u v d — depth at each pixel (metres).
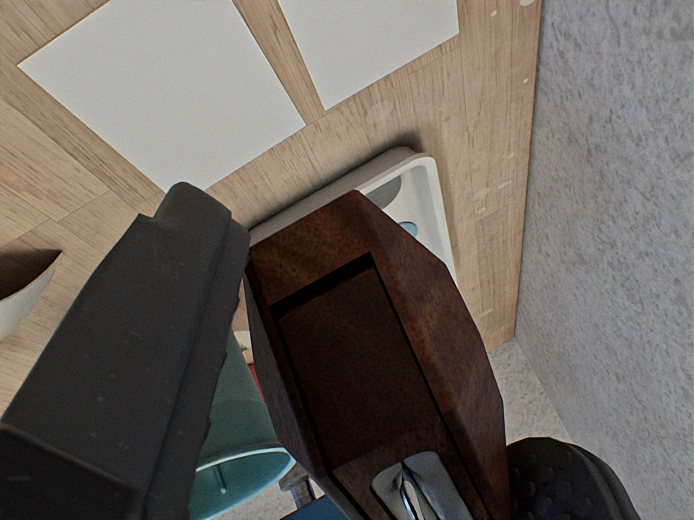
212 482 0.499
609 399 0.709
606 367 0.661
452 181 0.549
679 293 0.410
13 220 0.350
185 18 0.293
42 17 0.262
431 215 0.535
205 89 0.335
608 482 0.088
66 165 0.335
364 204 0.080
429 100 0.436
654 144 0.354
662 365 0.499
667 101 0.321
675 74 0.303
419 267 0.083
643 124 0.356
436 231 0.560
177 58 0.310
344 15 0.336
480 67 0.431
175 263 0.054
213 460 0.364
